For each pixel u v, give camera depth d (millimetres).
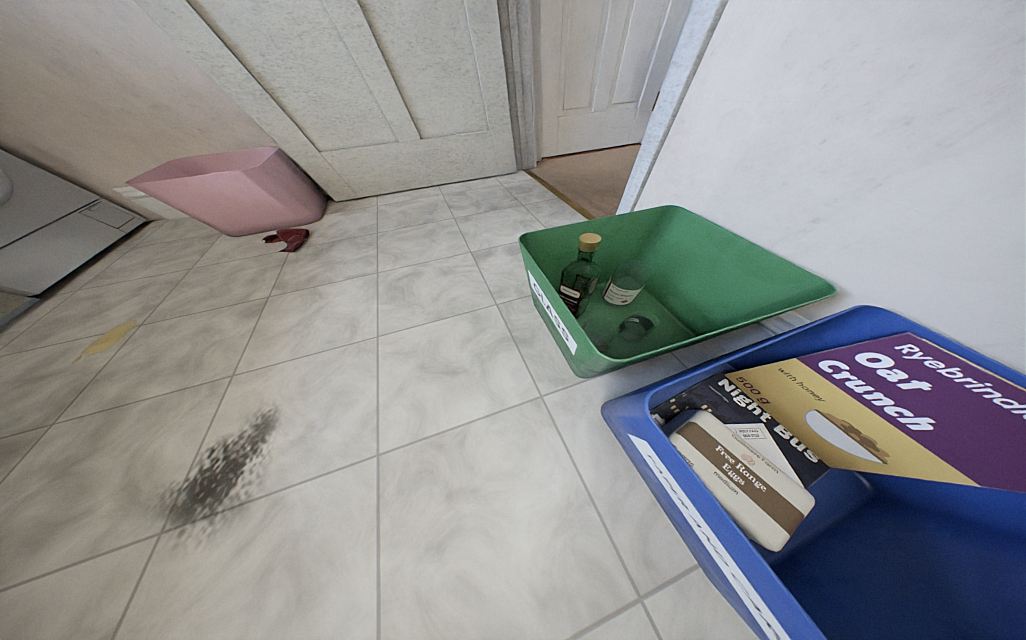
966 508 254
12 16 575
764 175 320
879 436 282
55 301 677
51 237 738
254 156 915
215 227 838
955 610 193
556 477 350
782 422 374
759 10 261
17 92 663
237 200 783
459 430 399
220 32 612
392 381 465
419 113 890
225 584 291
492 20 738
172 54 689
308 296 645
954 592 203
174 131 819
